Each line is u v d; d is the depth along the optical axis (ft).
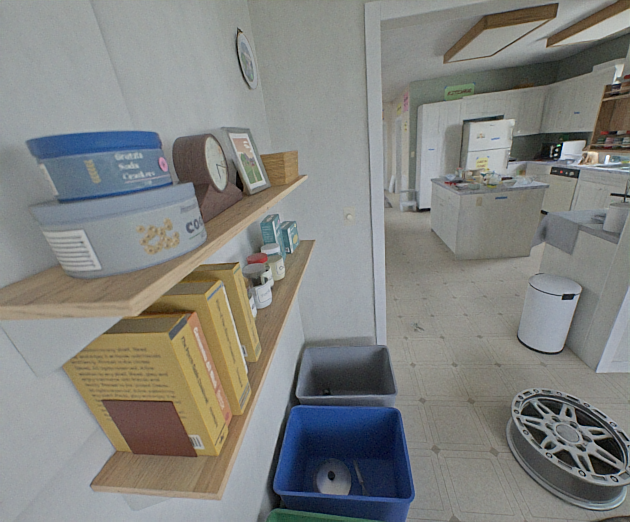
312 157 4.738
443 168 17.948
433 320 8.115
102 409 1.357
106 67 1.597
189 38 2.457
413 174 19.688
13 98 1.148
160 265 1.108
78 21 1.446
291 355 5.215
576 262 6.225
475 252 11.461
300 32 4.038
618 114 5.024
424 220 17.525
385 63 12.447
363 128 4.469
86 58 1.478
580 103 13.765
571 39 10.905
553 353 6.421
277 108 4.484
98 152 0.982
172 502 1.916
